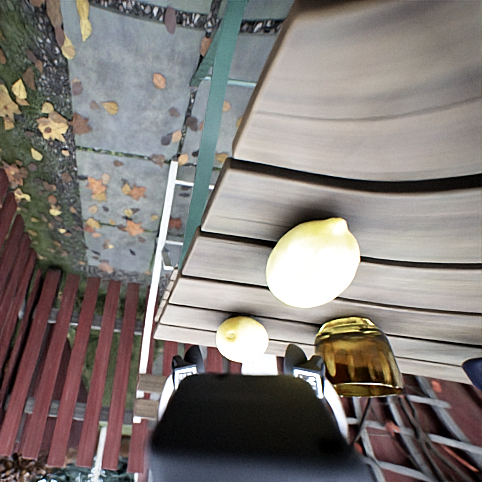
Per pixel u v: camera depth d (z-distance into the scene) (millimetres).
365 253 248
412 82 150
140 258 1517
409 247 238
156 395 4574
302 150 174
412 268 262
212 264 289
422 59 145
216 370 1459
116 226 1324
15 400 1323
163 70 753
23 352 1474
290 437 57
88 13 685
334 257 193
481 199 203
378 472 1278
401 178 186
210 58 565
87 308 1544
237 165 196
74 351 1440
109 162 1029
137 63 746
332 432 57
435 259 249
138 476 5345
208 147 412
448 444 1353
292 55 138
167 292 891
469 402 1503
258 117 160
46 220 1339
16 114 902
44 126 931
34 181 1142
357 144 169
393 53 142
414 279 274
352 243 196
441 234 226
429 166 181
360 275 276
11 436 1260
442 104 158
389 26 136
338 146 170
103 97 831
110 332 1497
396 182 201
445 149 175
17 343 1430
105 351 1452
